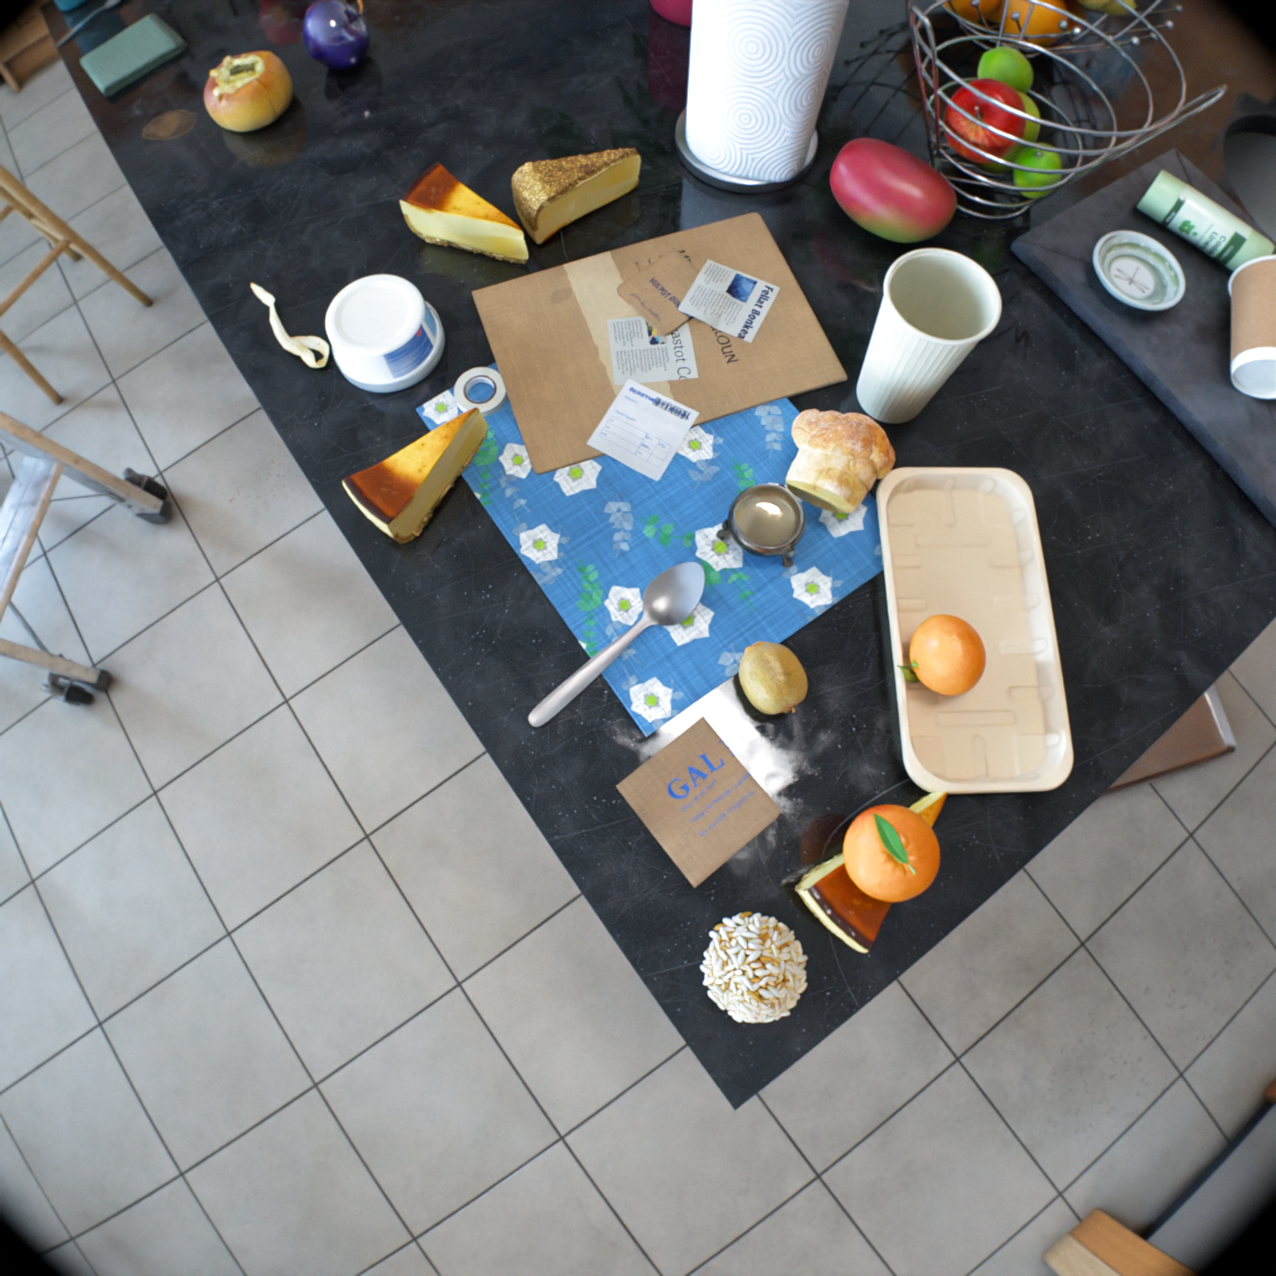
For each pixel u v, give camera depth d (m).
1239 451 0.632
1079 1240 1.172
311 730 1.506
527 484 0.647
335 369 0.686
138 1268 1.201
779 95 0.630
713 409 0.660
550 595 0.617
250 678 1.538
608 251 0.719
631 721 0.588
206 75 0.818
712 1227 1.239
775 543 0.617
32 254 1.899
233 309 0.709
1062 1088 1.290
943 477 0.623
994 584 0.614
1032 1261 1.199
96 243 1.897
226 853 1.437
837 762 0.577
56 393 1.725
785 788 0.572
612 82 0.791
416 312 0.645
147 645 1.562
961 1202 1.238
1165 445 0.653
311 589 1.593
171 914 1.403
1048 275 0.694
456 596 0.620
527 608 0.616
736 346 0.679
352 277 0.716
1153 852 1.409
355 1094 1.310
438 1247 1.231
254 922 1.399
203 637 1.565
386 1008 1.354
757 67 0.608
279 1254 1.223
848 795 0.570
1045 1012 1.331
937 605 0.610
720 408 0.660
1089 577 0.617
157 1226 1.230
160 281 1.847
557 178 0.682
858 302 0.699
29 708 1.524
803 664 0.599
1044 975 1.350
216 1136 1.285
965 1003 1.341
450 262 0.719
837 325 0.691
